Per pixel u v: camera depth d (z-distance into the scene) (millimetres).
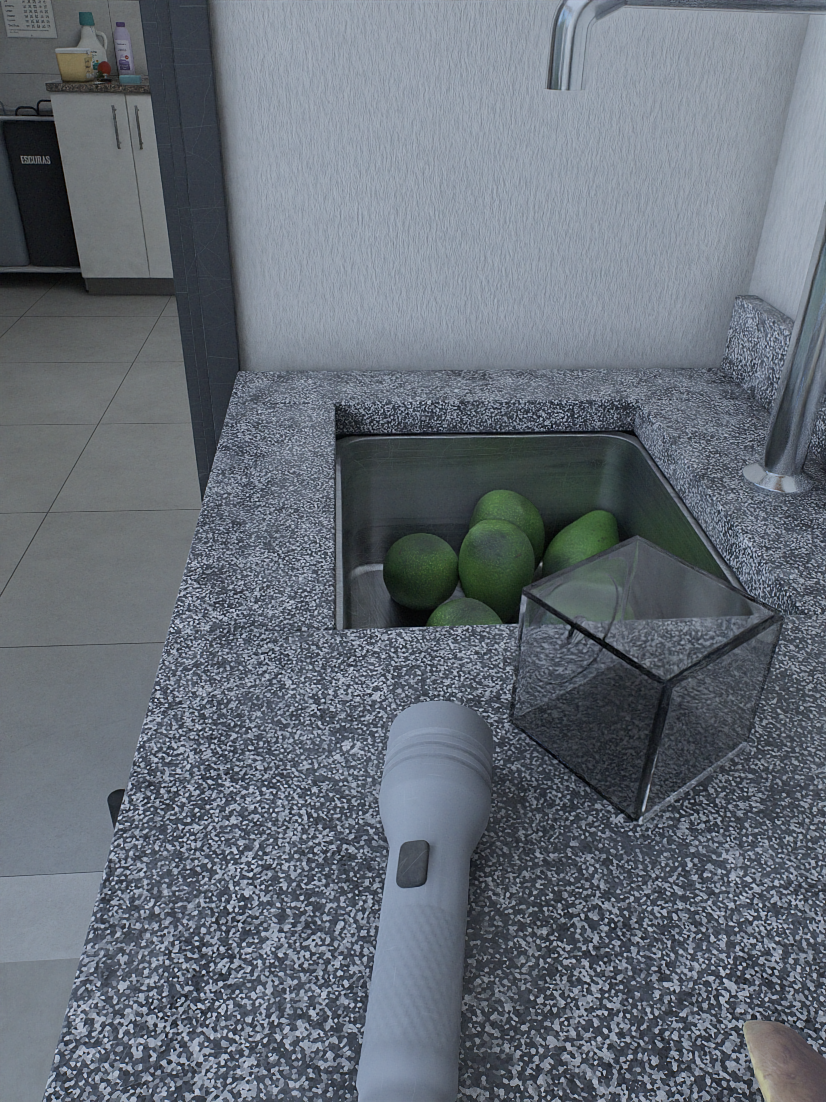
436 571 707
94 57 3909
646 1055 281
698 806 371
